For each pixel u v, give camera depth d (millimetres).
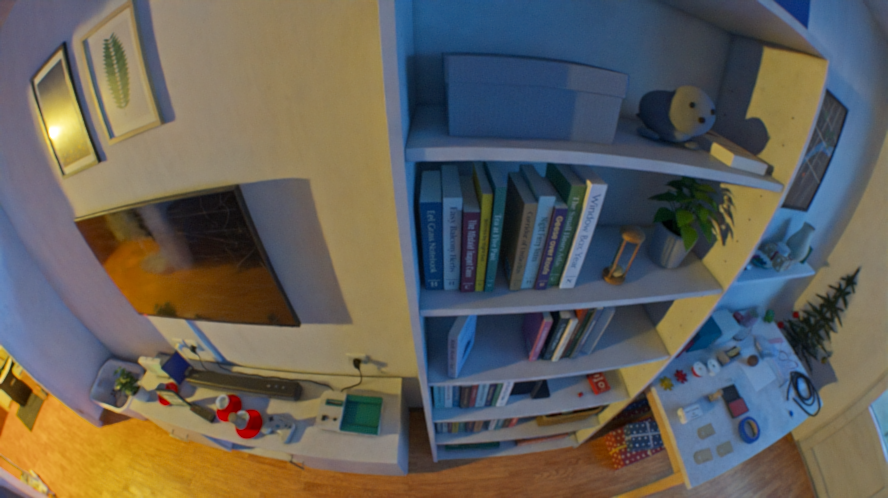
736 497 917
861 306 660
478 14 444
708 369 918
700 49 434
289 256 854
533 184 485
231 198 644
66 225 688
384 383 1287
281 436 1033
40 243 724
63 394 901
